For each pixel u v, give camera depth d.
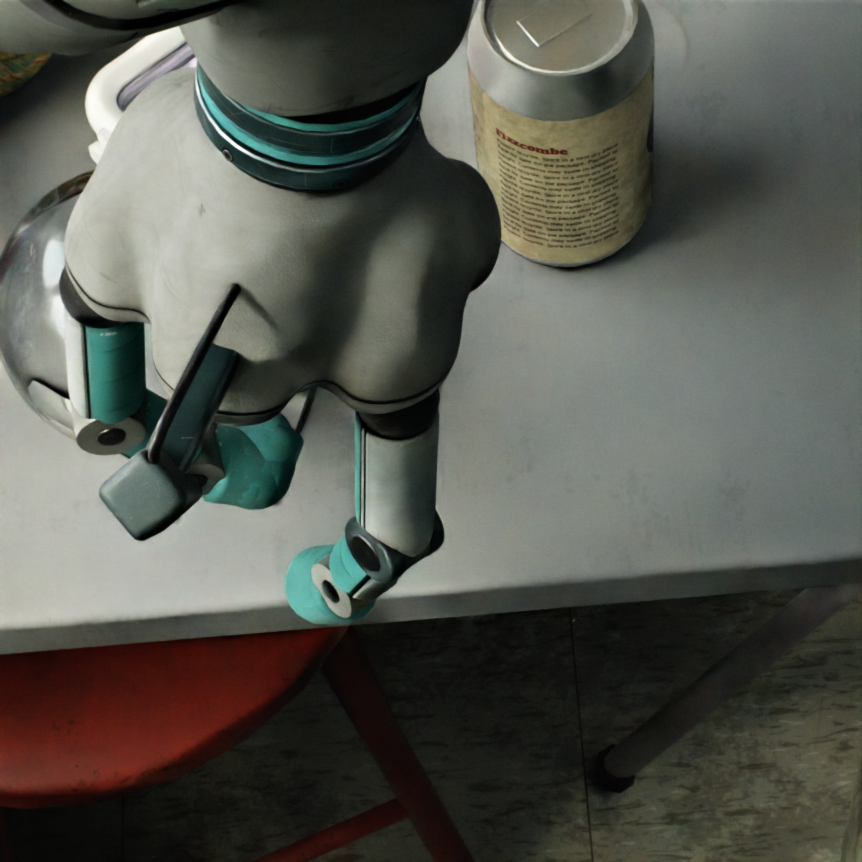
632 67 0.866
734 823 1.622
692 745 1.649
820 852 1.609
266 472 0.799
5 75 0.991
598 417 0.930
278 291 0.658
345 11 0.582
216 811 1.652
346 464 0.929
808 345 0.938
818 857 1.608
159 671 1.201
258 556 0.914
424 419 0.701
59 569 0.917
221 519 0.922
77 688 1.200
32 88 1.020
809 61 0.998
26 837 1.653
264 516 0.921
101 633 0.916
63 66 1.024
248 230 0.655
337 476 0.927
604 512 0.912
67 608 0.909
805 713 1.654
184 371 0.634
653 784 1.639
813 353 0.936
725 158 0.980
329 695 1.685
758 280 0.953
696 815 1.627
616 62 0.861
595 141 0.881
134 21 0.498
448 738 1.664
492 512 0.915
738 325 0.944
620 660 1.681
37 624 0.908
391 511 0.727
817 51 1.000
